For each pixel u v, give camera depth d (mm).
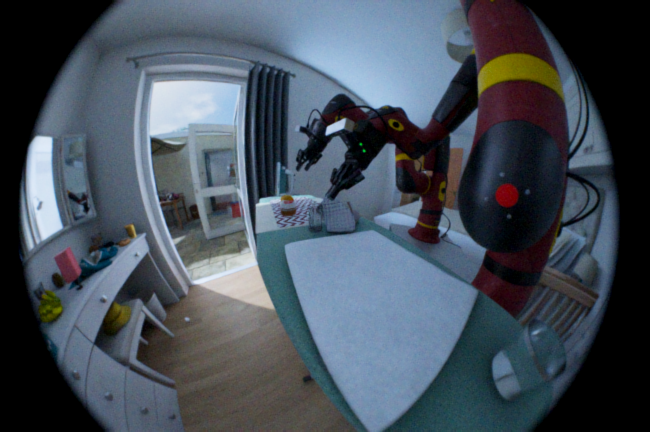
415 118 1716
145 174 498
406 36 356
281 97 871
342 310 112
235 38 395
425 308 102
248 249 1724
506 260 103
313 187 1508
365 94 1368
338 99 305
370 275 165
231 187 1960
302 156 455
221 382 328
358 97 1472
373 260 206
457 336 63
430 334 72
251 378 404
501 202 54
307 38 532
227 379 357
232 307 849
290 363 530
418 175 538
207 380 305
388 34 393
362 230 351
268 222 392
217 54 385
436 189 526
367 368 60
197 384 256
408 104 1362
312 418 244
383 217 1424
